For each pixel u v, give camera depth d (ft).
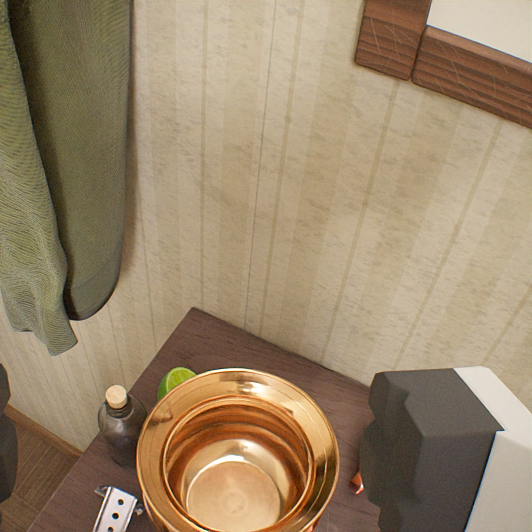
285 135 1.317
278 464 1.561
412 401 0.202
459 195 1.207
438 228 1.290
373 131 1.203
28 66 0.945
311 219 1.455
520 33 0.882
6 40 0.796
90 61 1.123
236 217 1.576
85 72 1.096
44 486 3.954
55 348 1.470
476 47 0.916
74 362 2.850
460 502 0.193
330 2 1.050
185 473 1.525
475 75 0.943
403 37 0.959
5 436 0.214
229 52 1.232
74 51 1.027
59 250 1.244
